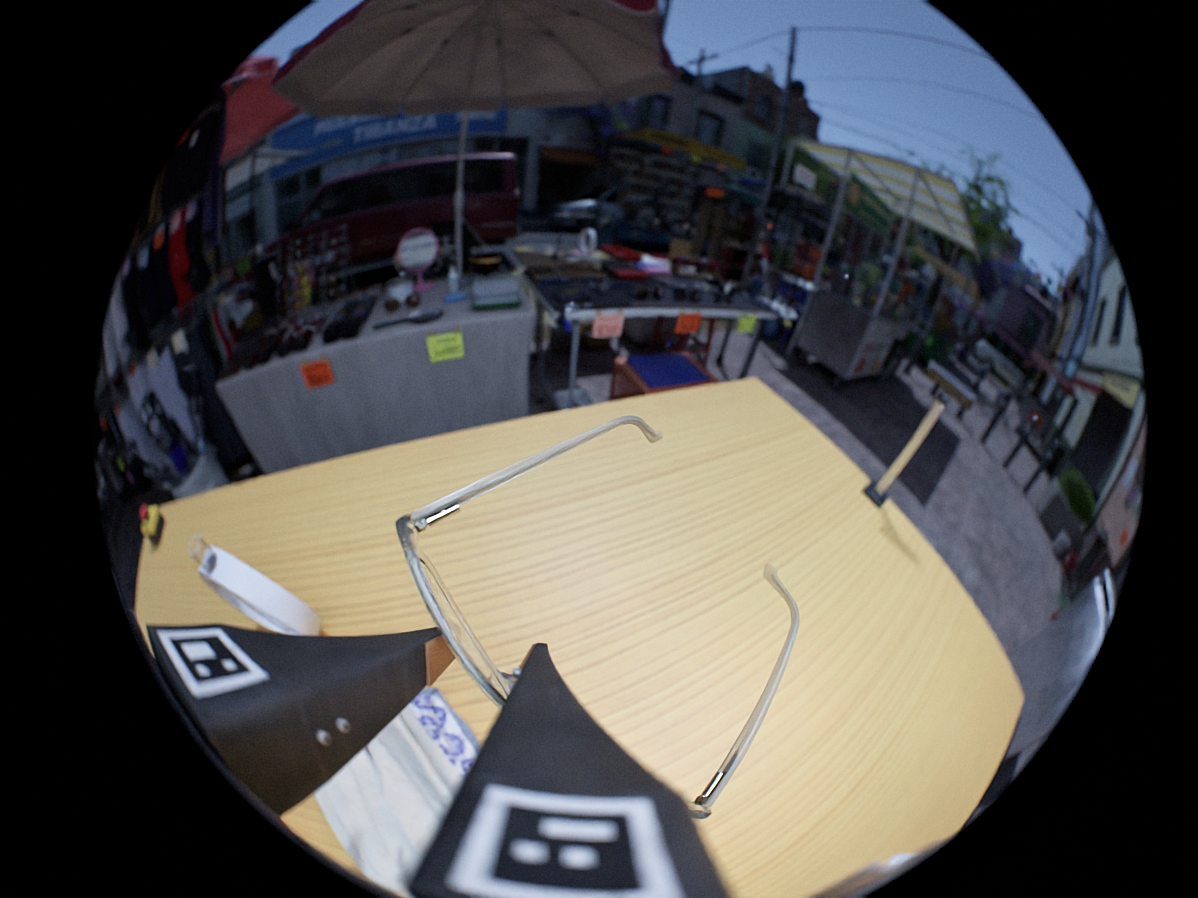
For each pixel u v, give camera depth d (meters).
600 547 0.444
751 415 0.757
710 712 0.277
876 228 2.345
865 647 0.330
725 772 0.066
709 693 0.297
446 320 0.877
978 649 0.261
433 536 0.407
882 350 2.566
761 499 0.552
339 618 0.273
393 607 0.313
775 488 0.578
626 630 0.356
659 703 0.286
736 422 0.724
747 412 0.764
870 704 0.255
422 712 0.198
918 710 0.218
